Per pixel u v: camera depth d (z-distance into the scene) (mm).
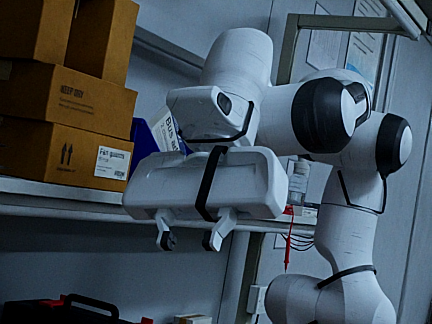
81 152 1150
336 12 2926
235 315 2476
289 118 958
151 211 906
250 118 903
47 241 1589
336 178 1410
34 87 1101
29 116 1098
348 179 1388
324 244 1387
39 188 1055
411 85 4091
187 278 2153
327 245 1382
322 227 1401
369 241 1390
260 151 848
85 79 1146
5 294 1498
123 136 1246
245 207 844
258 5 2319
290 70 2389
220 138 893
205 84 936
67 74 1110
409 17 2048
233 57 938
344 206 1399
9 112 1119
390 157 1302
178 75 1962
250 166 855
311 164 2908
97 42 1230
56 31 1117
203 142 908
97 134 1185
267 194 816
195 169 888
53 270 1620
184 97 862
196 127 903
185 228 2104
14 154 1115
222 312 2386
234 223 845
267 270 2663
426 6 3985
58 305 1417
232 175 855
